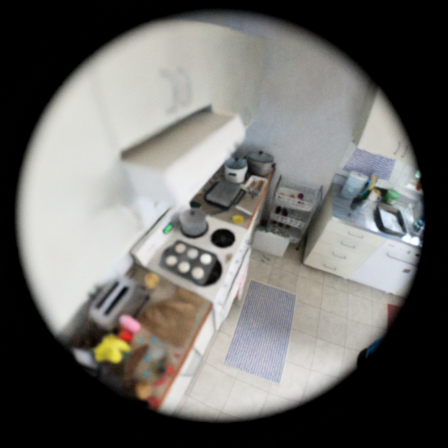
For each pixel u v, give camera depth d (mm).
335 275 2045
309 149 1778
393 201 1531
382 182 1619
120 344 790
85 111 375
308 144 1751
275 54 1365
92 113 393
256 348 1550
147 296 1008
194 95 739
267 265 2171
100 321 759
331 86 1343
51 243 389
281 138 1834
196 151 601
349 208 1566
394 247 1377
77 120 365
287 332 1637
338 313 1736
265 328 1673
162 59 520
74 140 376
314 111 1534
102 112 415
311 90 1434
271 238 2067
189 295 1043
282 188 2134
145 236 1196
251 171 1921
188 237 1344
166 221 1300
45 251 377
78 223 448
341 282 1981
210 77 806
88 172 435
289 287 1970
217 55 786
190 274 1119
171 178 510
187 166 564
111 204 534
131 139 528
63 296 447
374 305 1752
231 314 1781
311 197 2014
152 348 784
